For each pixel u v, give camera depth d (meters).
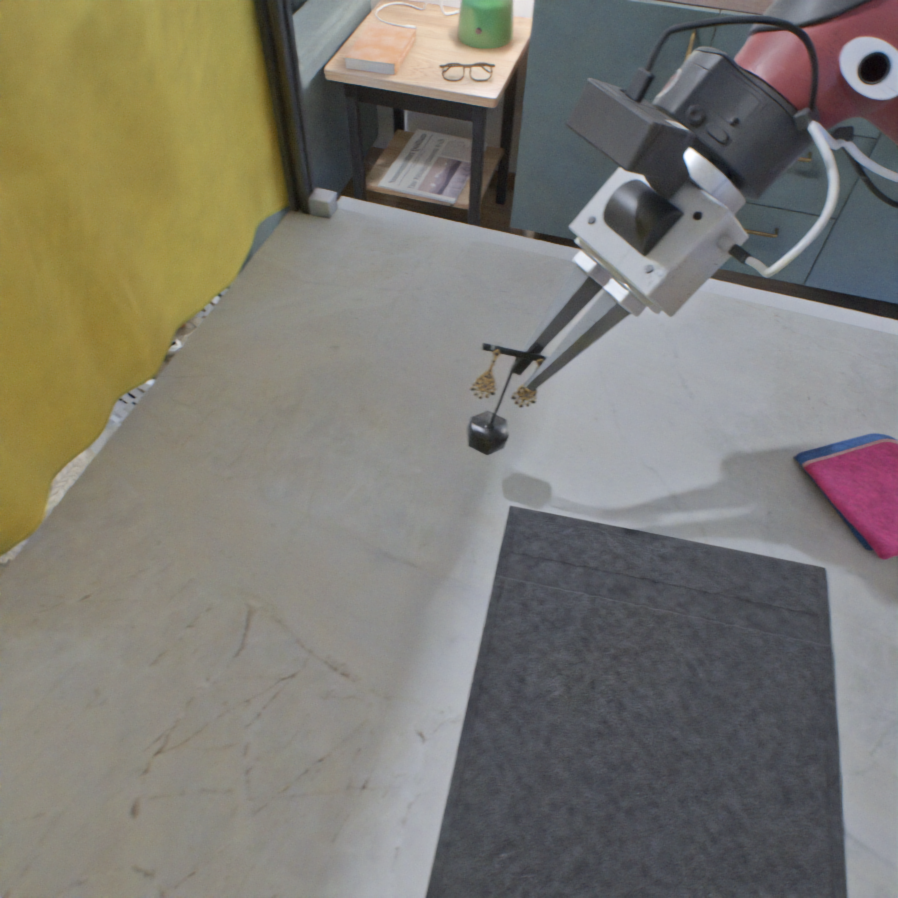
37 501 0.726
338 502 0.751
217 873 0.556
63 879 0.553
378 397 0.834
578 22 1.658
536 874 0.554
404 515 0.743
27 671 0.645
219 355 0.870
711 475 0.776
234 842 0.569
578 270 0.608
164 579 0.699
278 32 0.838
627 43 1.661
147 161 0.746
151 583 0.696
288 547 0.720
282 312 0.914
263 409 0.822
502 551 0.715
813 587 0.696
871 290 1.944
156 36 0.700
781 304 0.937
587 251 0.612
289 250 0.984
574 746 0.609
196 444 0.793
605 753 0.606
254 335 0.890
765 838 0.570
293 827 0.575
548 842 0.567
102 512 0.742
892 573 0.711
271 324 0.901
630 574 0.702
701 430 0.811
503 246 0.994
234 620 0.675
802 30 0.455
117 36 0.661
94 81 0.659
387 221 1.023
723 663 0.652
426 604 0.687
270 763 0.603
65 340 0.713
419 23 2.017
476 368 0.862
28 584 0.694
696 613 0.680
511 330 0.900
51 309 0.686
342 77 1.867
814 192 1.792
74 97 0.640
